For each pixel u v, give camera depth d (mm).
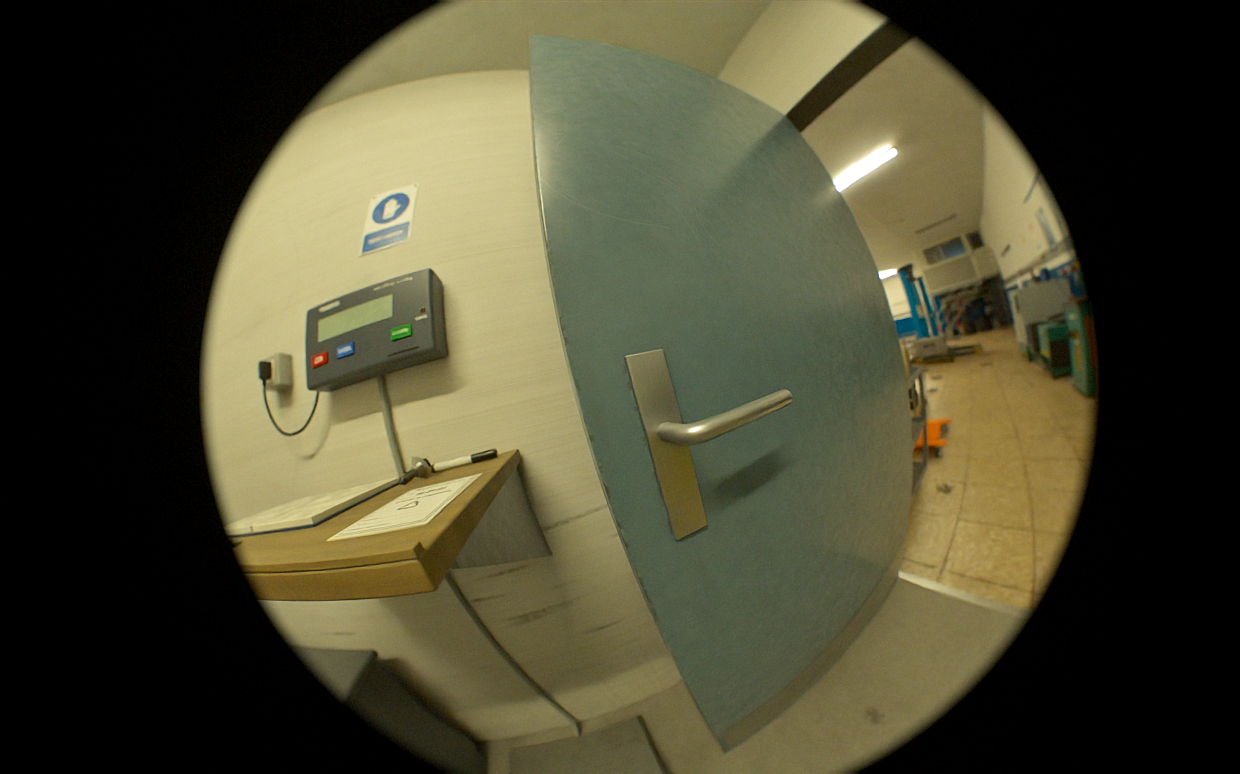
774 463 284
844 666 359
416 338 335
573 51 239
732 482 257
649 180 258
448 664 286
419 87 320
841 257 441
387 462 339
